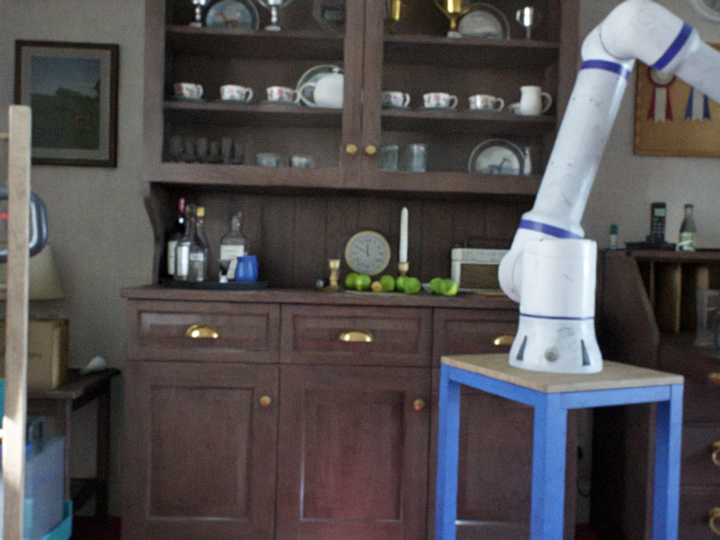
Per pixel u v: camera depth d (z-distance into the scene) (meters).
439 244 2.478
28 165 1.115
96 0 2.459
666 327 2.415
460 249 2.317
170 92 2.409
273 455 2.063
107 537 2.317
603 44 1.645
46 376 2.041
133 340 2.039
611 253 2.401
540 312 1.484
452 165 2.473
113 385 2.495
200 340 2.050
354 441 2.071
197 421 2.053
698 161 2.551
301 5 2.440
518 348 1.518
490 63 2.422
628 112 2.537
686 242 2.332
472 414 2.082
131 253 2.486
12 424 1.117
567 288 1.464
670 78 2.524
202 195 2.444
